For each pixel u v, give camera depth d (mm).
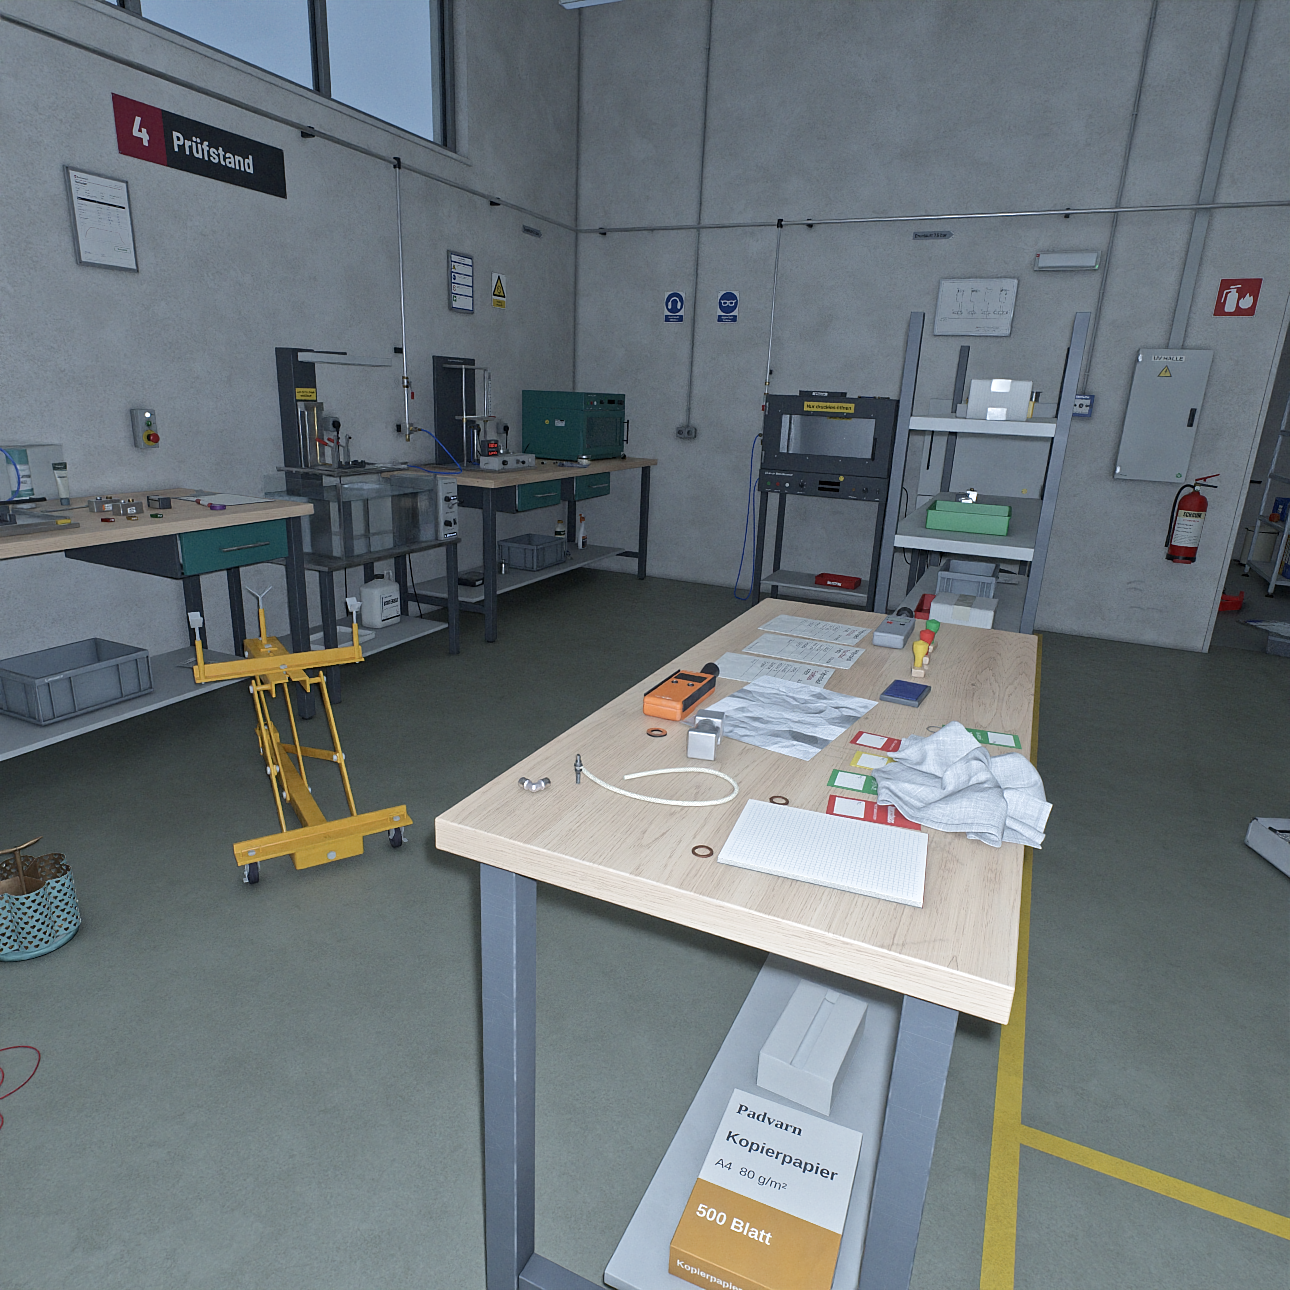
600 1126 1656
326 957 2105
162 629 3656
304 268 4029
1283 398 7983
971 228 5090
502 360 5573
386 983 2023
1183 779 3340
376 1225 1444
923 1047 814
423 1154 1580
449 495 4223
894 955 770
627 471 6440
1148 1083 1820
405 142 4487
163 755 3169
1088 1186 1573
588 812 1001
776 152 5443
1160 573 5119
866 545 5819
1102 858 2725
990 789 1007
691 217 5771
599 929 2259
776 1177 1253
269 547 3192
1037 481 4676
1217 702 4251
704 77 5515
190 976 2018
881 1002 1704
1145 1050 1914
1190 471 4927
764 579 5597
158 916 2235
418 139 4555
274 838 2408
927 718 1345
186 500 3272
